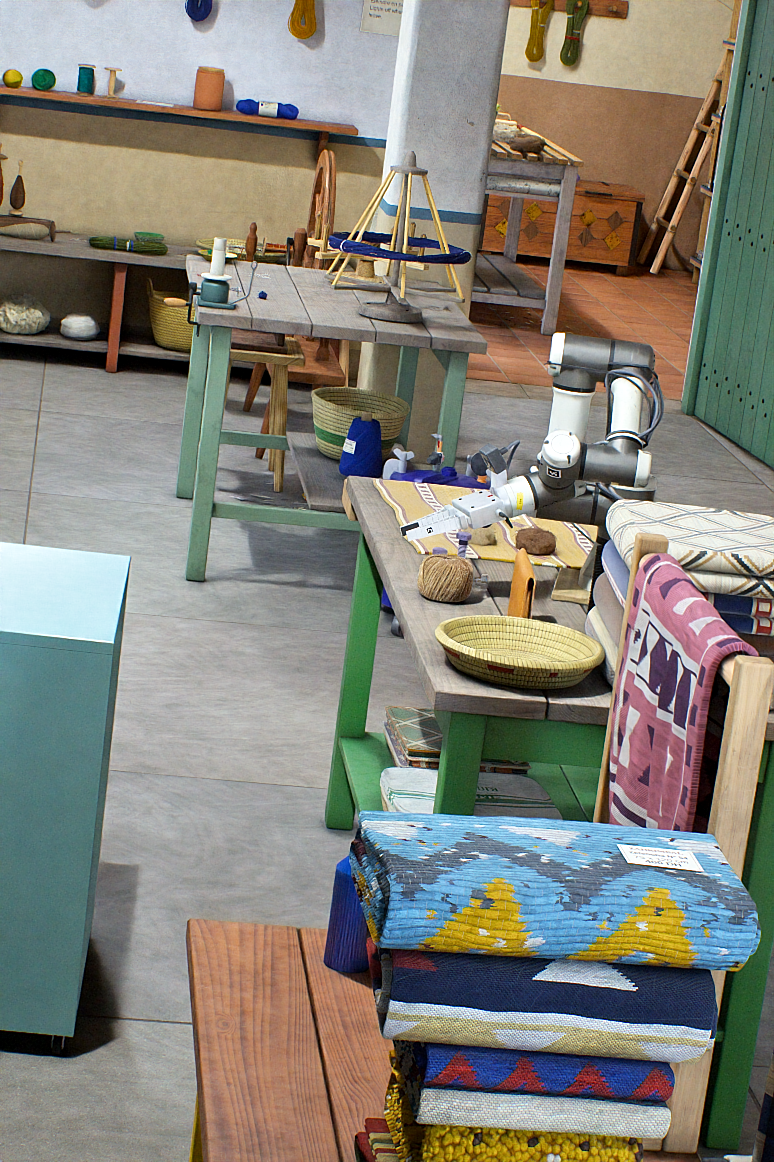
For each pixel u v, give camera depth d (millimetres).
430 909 2644
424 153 8326
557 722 4108
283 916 5059
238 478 8786
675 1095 3037
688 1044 2705
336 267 9259
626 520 4238
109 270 10668
